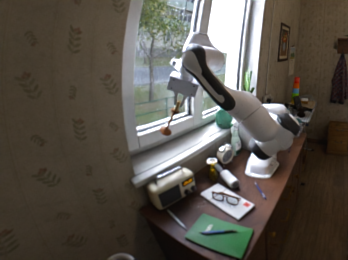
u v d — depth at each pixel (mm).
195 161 673
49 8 161
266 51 1636
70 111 191
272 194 605
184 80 594
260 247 370
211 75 502
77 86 233
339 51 2736
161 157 510
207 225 335
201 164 710
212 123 986
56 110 148
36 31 124
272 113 882
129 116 457
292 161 910
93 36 304
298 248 673
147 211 279
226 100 492
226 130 933
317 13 2919
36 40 123
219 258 208
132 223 207
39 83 117
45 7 148
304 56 2845
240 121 513
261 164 762
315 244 718
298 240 759
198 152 666
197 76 499
